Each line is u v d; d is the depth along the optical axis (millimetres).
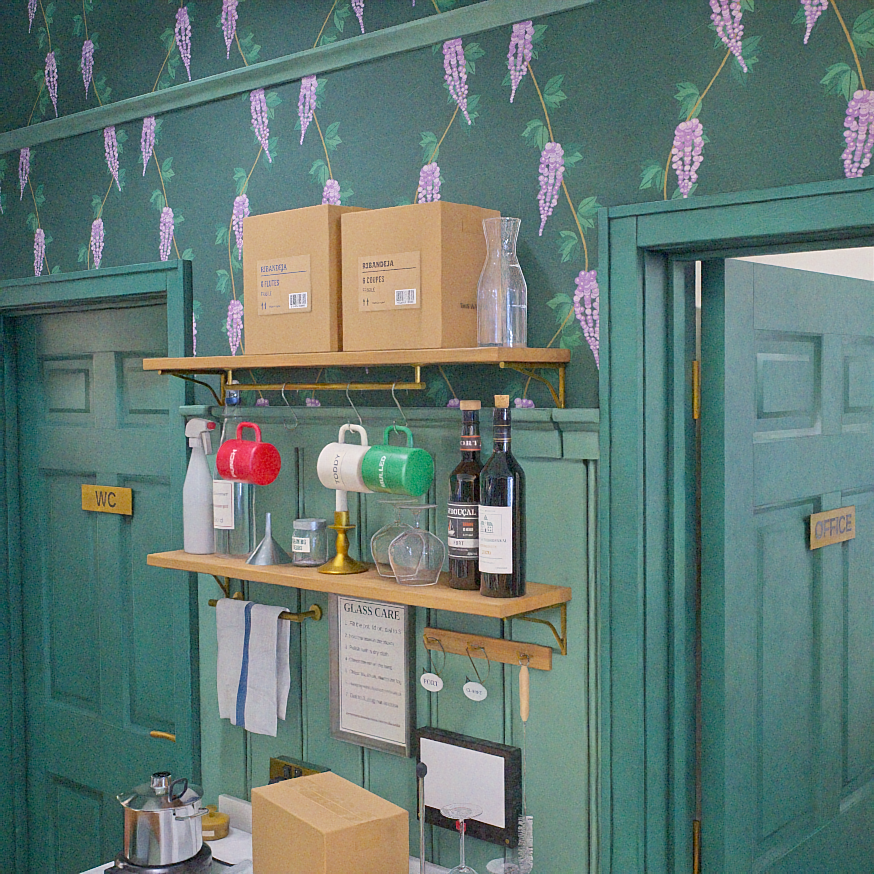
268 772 2506
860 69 1644
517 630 2066
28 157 3015
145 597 2948
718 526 1985
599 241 1896
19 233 3056
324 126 2325
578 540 1977
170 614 2885
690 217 1797
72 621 3163
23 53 3012
